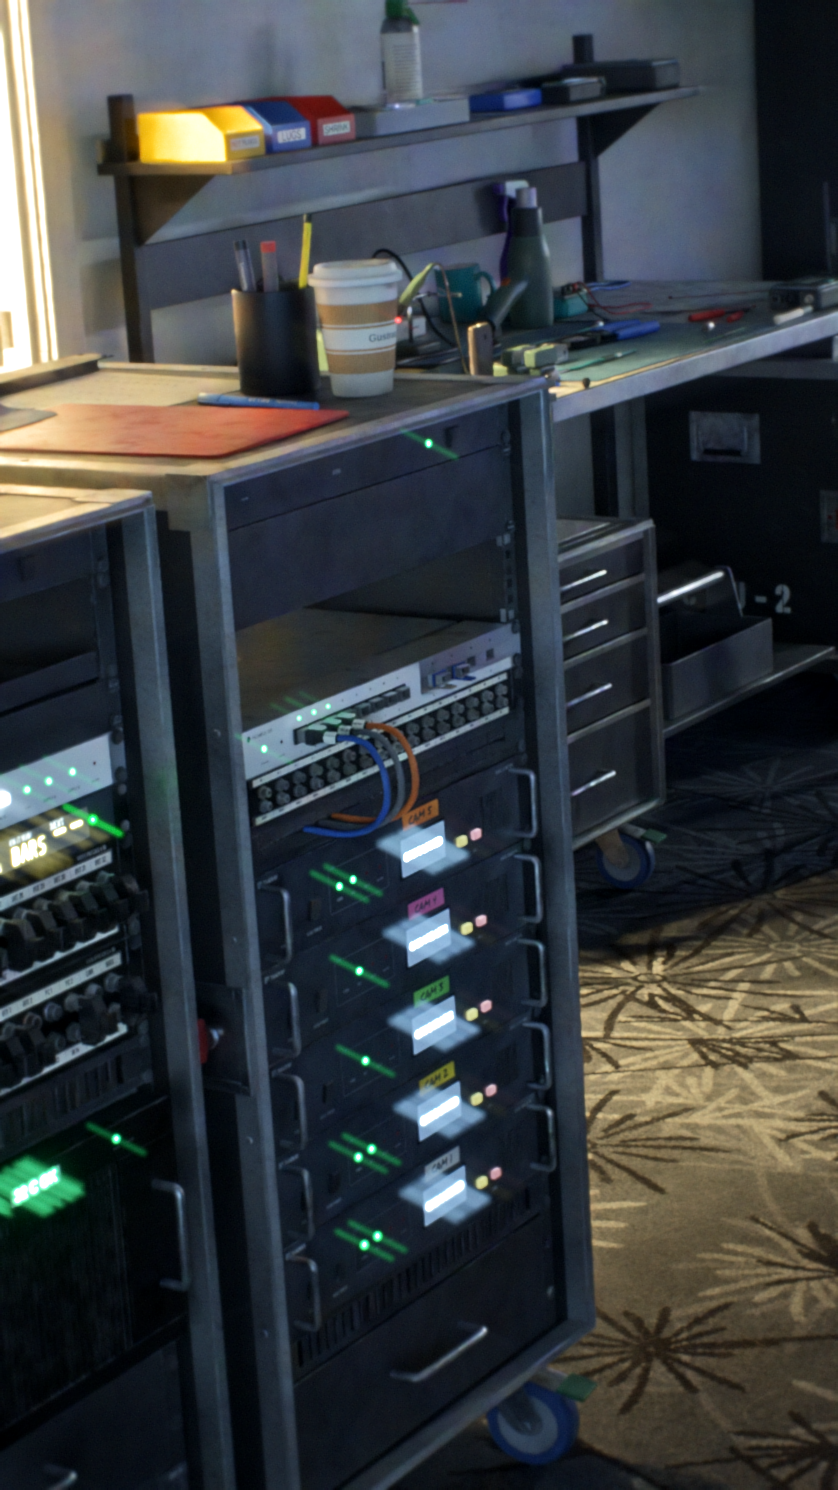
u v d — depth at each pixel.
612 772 5.066
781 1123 4.219
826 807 5.645
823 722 6.216
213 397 3.054
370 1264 3.023
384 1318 3.060
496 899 3.153
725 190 6.548
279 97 5.051
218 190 5.137
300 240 5.218
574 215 5.927
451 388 3.069
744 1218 3.926
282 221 5.172
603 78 5.668
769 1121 4.229
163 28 4.983
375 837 2.963
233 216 5.177
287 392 3.090
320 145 4.917
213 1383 2.789
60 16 4.778
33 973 2.570
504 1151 3.210
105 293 4.924
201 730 2.733
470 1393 3.193
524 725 3.194
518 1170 3.237
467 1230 3.249
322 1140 2.936
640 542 5.139
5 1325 2.530
